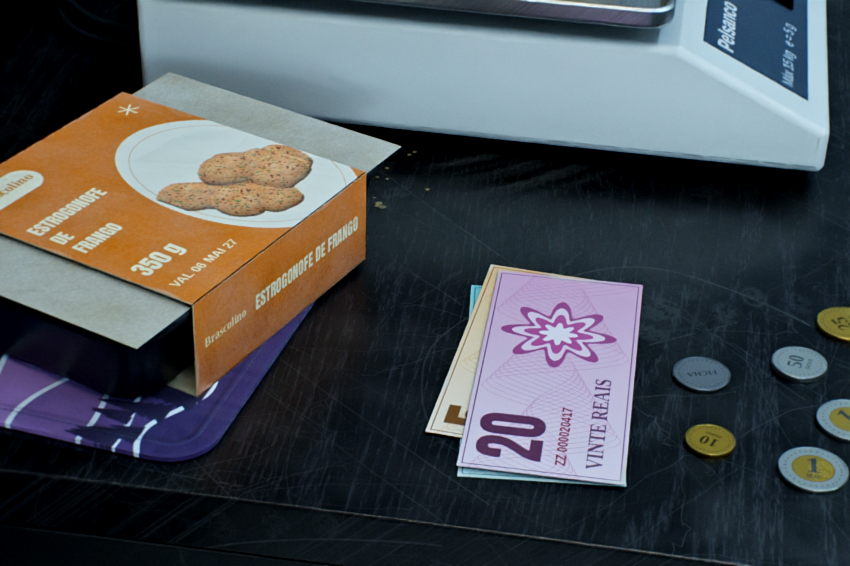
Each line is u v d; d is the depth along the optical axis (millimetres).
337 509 696
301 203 788
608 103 892
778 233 872
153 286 731
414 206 884
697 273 841
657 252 855
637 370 776
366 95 912
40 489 712
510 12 866
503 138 913
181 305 725
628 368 773
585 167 920
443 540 694
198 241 760
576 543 685
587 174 915
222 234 766
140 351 719
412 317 805
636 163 925
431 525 691
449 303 815
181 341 739
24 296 728
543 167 919
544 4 861
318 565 711
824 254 858
